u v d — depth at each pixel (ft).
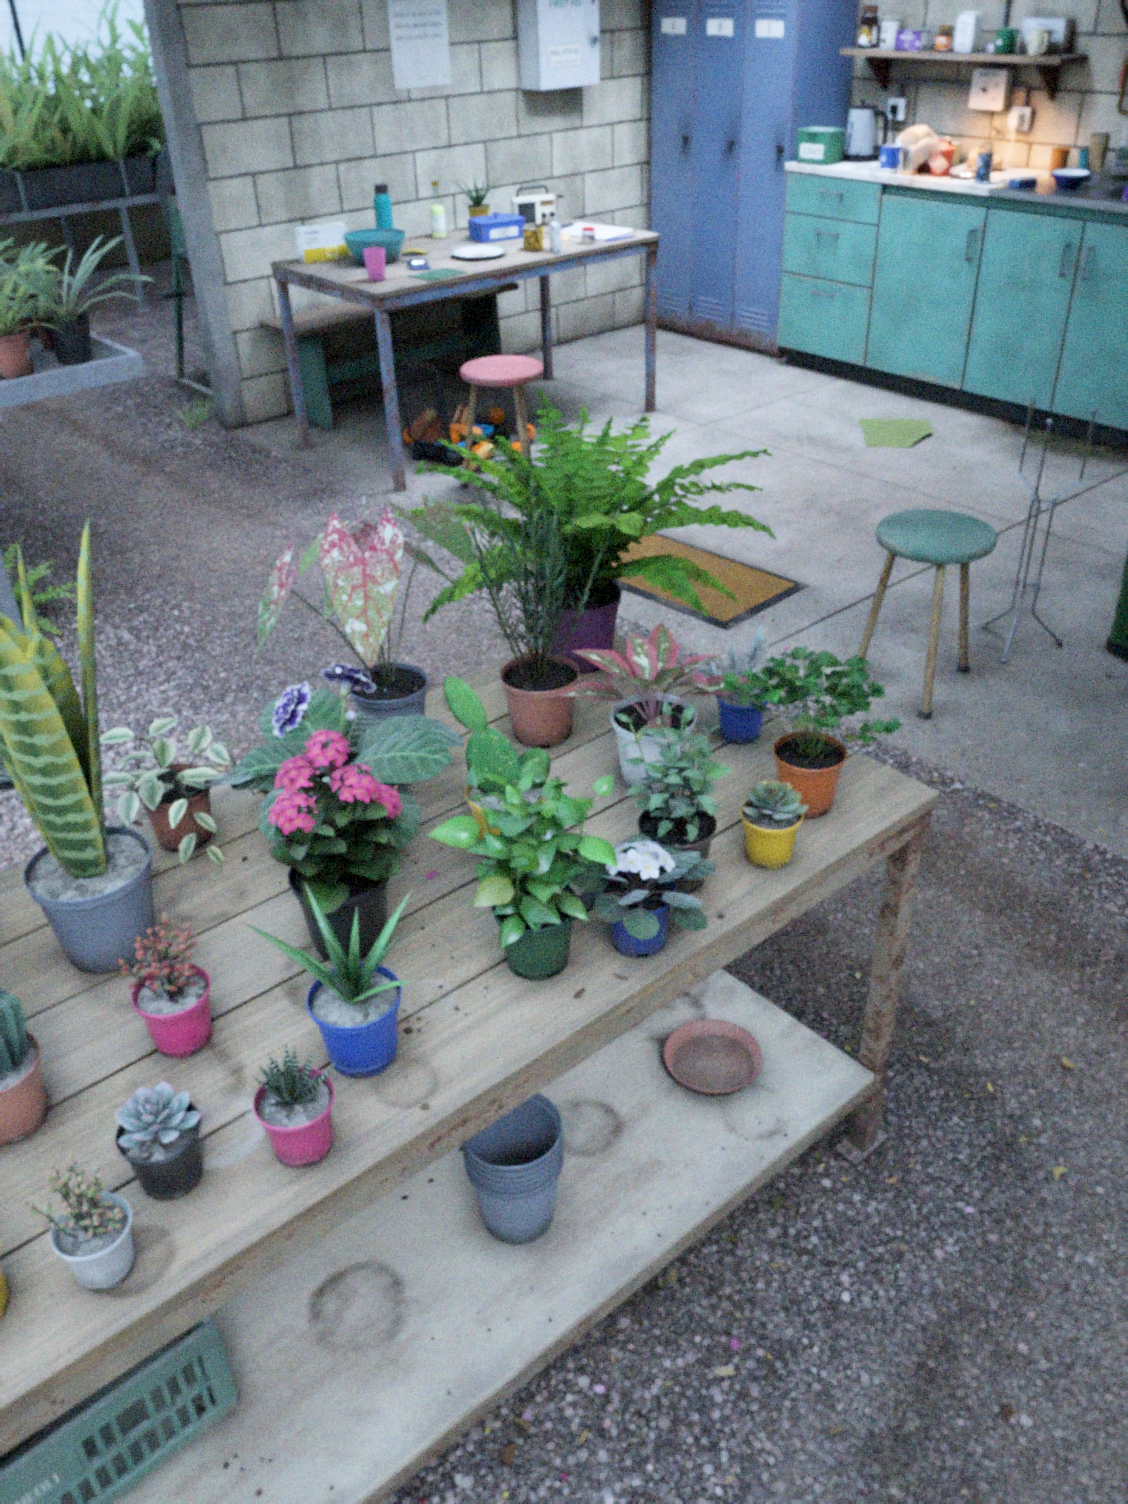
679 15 19.274
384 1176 4.205
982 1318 6.229
